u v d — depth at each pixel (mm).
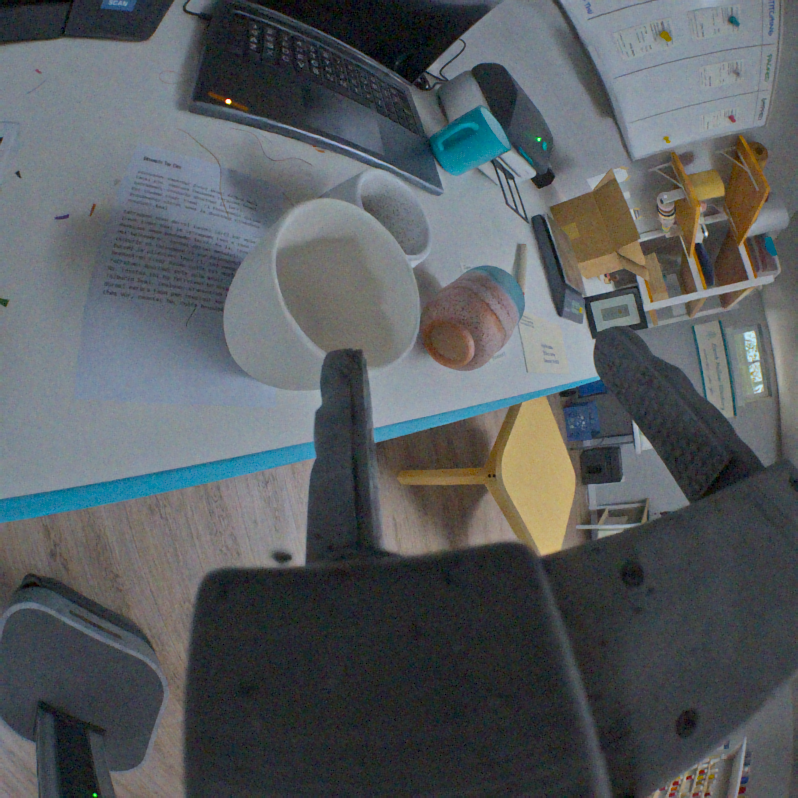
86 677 373
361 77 324
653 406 98
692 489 81
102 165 136
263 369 164
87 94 113
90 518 662
